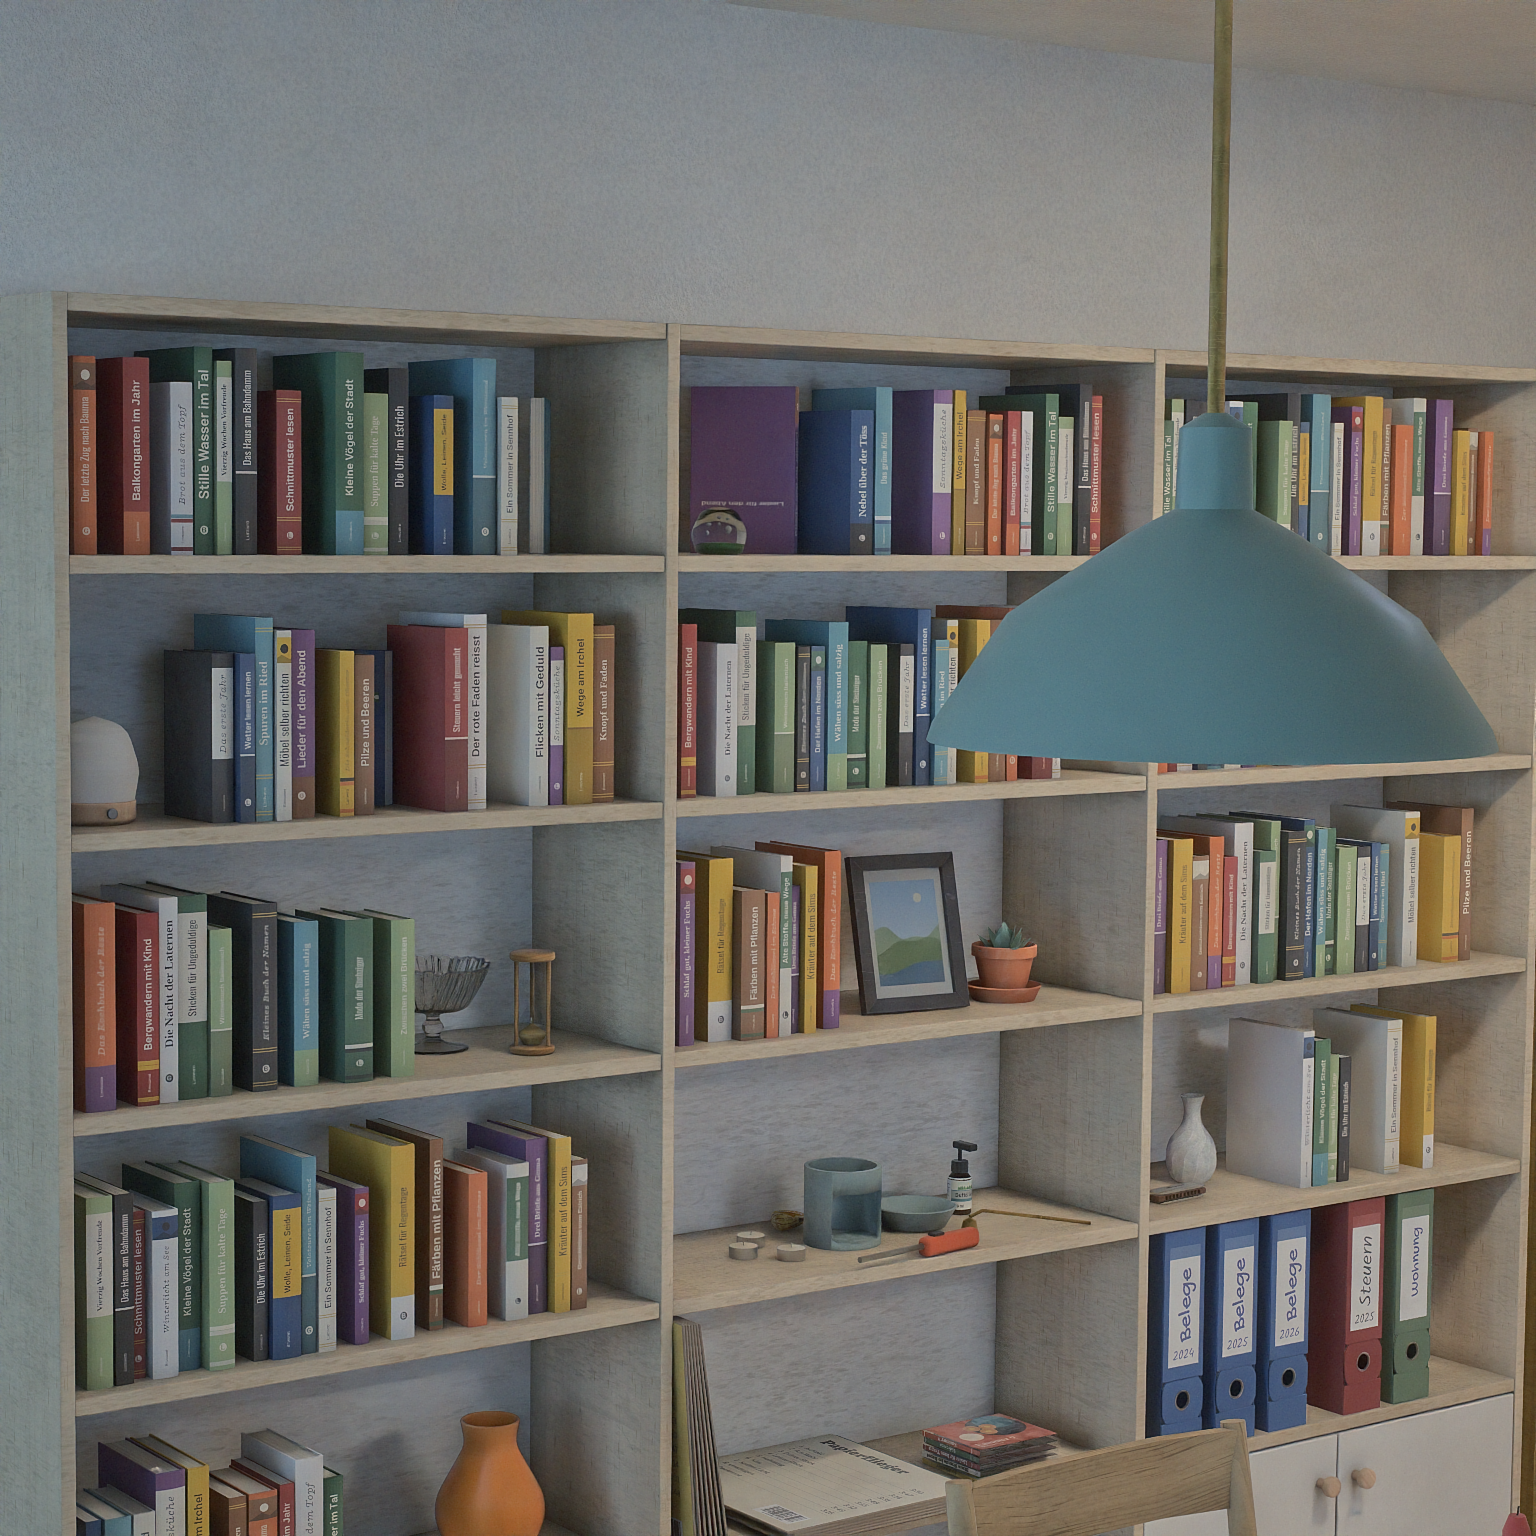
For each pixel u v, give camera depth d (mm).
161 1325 3577
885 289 4459
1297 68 4829
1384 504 4672
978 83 4532
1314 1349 4740
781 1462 4359
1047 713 2017
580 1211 3904
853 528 4086
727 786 3988
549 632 3871
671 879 3911
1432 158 5090
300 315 3564
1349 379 4764
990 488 4213
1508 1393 4912
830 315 4405
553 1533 4121
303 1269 3682
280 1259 3657
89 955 3493
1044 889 4552
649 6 4196
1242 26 4423
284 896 3940
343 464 3636
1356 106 4981
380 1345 3733
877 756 4132
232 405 3567
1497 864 4901
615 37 4168
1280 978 4605
